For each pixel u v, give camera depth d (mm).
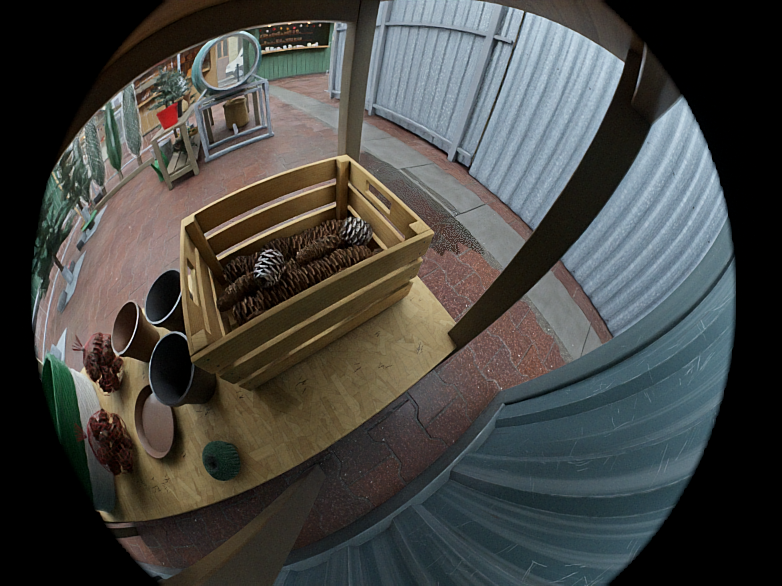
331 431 352
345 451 508
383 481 476
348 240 478
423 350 463
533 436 320
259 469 284
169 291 358
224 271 388
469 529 205
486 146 1186
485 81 919
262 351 276
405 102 1537
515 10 363
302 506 220
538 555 77
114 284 543
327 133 1489
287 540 123
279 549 101
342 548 287
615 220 674
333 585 153
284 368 369
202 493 213
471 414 604
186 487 204
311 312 290
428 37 942
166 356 276
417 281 554
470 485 326
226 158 1188
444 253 936
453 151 1420
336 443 516
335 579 172
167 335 269
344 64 326
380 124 1754
